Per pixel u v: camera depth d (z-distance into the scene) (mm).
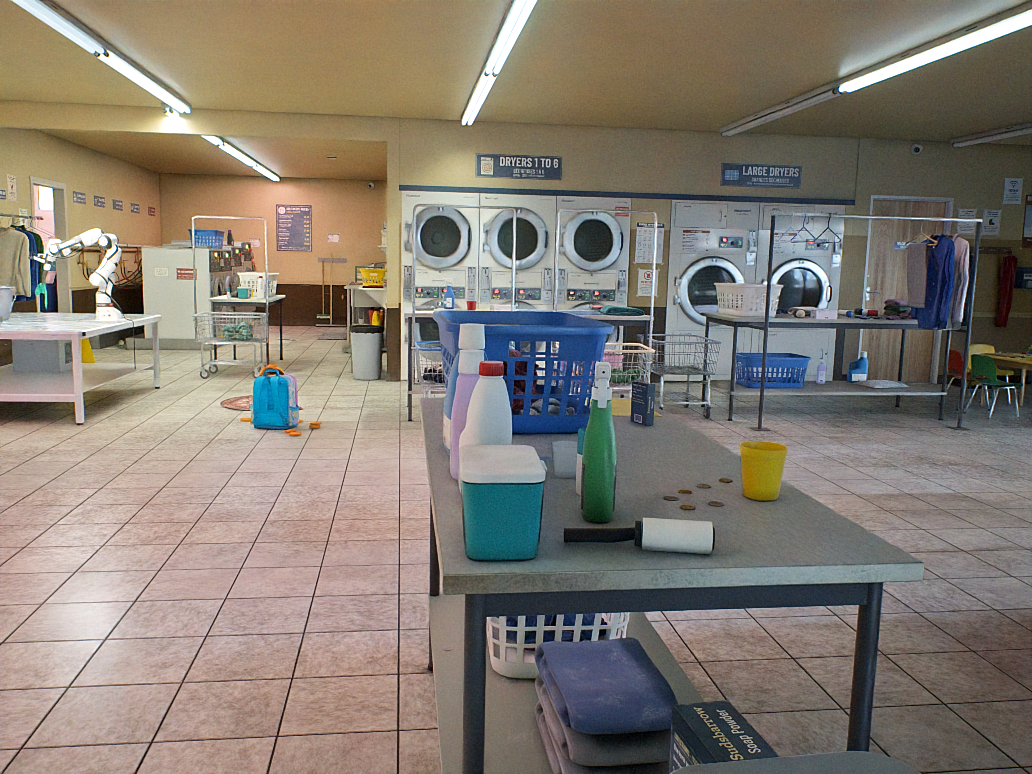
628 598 1235
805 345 9487
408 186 8697
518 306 8973
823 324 7133
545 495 1555
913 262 6792
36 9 4711
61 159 10777
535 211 8900
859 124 8392
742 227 9208
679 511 1473
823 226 9323
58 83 7240
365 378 8997
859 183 9306
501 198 8836
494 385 1430
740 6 4662
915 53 5451
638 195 9012
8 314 7072
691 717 1519
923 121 8141
